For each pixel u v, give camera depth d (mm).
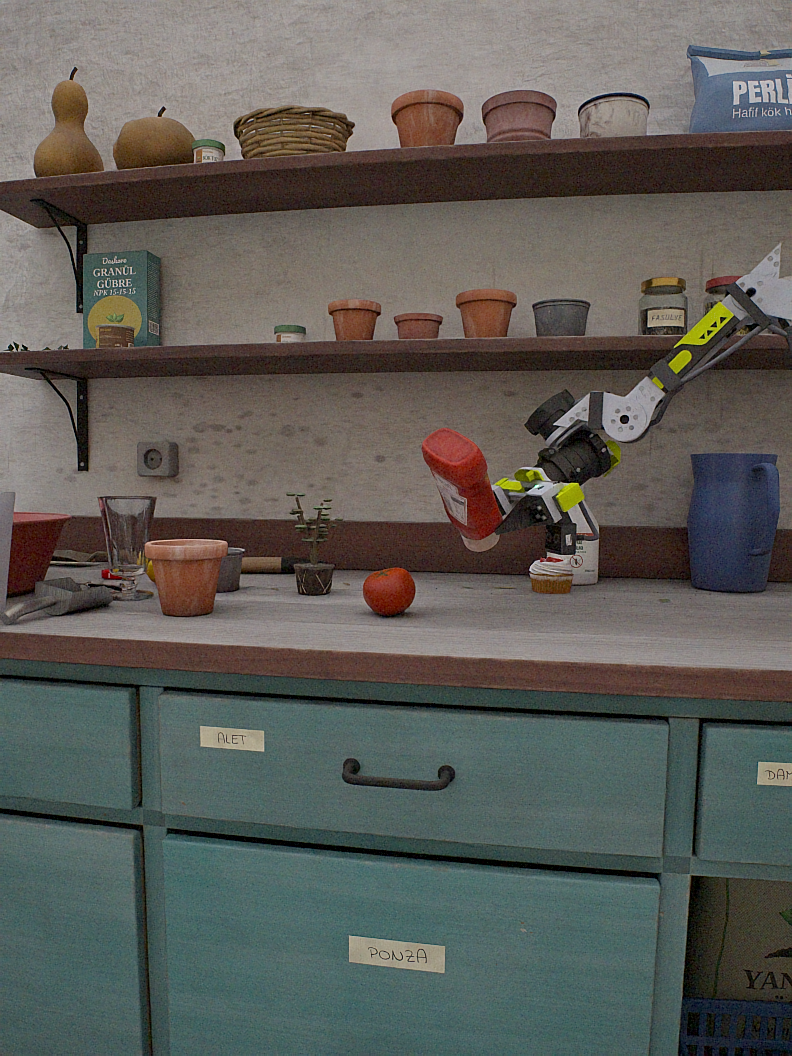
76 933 842
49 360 1275
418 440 1388
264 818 792
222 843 809
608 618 934
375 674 751
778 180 1205
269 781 788
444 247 1356
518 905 751
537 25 1302
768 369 1269
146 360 1251
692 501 1194
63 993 852
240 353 1215
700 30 1256
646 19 1270
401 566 1384
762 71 1128
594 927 739
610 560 1319
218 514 1465
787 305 886
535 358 1202
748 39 1243
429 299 1367
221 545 926
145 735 829
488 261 1344
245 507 1454
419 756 758
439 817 759
